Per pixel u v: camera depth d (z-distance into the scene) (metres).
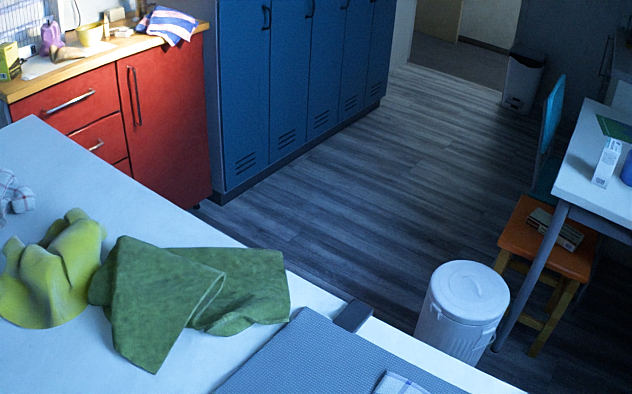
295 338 0.524
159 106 1.664
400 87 3.530
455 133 2.953
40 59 1.325
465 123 3.090
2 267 0.577
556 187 1.131
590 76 3.037
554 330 1.645
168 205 0.724
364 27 2.541
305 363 0.496
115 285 0.522
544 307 1.747
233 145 2.034
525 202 1.571
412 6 3.645
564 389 1.412
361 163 2.577
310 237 2.056
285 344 0.516
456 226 2.166
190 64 1.704
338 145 2.726
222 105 1.871
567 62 3.107
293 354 0.505
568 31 2.984
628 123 1.563
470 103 3.389
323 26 2.218
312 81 2.339
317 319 0.549
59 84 1.270
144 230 0.671
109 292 0.528
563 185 1.138
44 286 0.494
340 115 2.718
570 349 1.562
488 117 3.209
